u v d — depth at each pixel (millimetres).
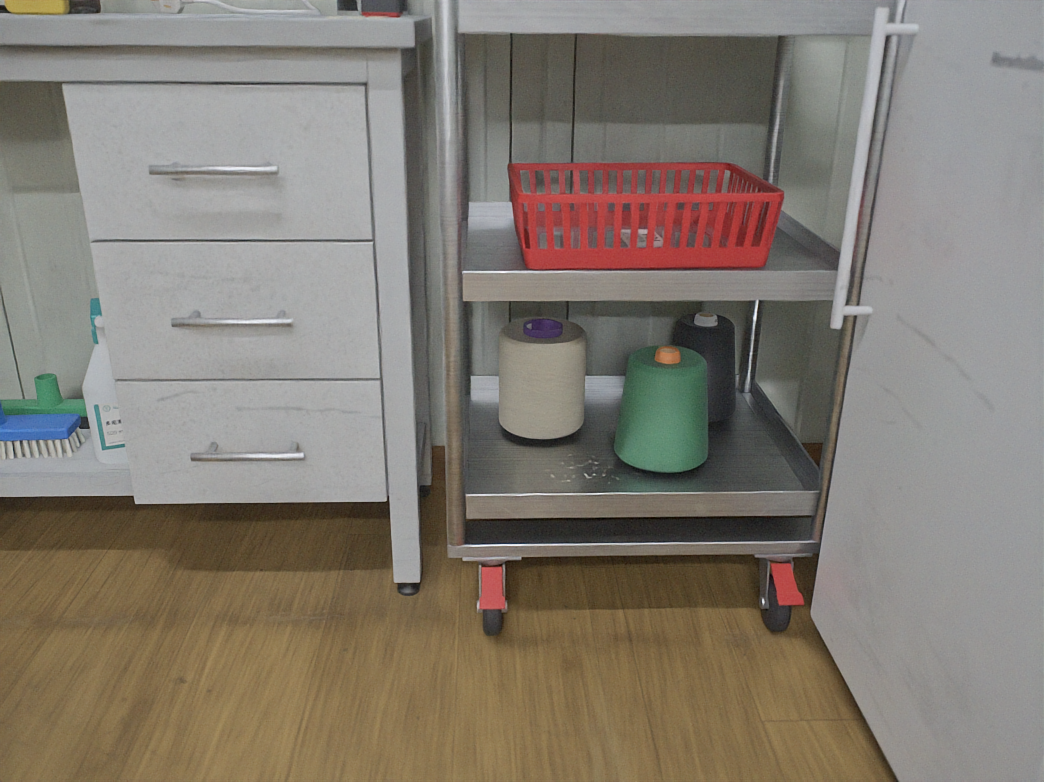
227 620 1315
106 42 1033
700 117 1474
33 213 1498
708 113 1472
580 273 1090
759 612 1342
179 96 1088
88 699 1164
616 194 1140
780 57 1383
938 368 896
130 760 1071
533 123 1469
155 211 1139
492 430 1441
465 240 1335
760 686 1196
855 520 1101
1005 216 779
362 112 1102
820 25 992
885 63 1015
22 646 1258
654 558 1471
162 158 1115
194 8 1388
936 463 901
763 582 1292
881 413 1026
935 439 903
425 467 1620
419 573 1354
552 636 1287
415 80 1370
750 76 1452
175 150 1112
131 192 1129
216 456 1224
